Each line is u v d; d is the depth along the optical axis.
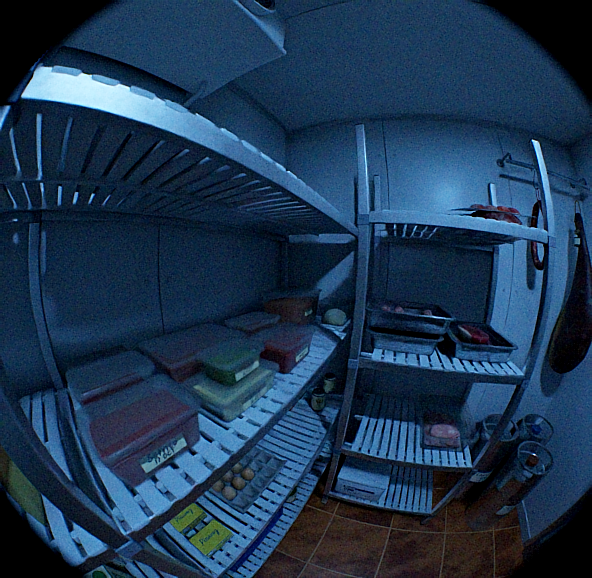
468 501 0.535
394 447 0.630
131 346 0.466
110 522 0.060
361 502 0.661
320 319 0.990
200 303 0.703
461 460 0.469
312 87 0.614
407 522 0.556
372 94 0.612
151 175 0.245
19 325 0.166
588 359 0.283
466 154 0.630
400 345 0.593
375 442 0.674
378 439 0.689
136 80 0.249
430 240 0.787
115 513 0.081
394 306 0.816
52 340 0.249
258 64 0.331
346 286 1.042
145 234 0.477
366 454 0.619
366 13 0.176
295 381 0.452
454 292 0.795
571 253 0.406
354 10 0.172
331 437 1.220
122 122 0.082
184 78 0.327
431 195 0.771
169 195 0.323
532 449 0.389
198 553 0.199
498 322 0.694
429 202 0.783
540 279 0.545
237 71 0.350
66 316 0.288
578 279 0.331
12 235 0.130
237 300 0.884
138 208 0.384
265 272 1.050
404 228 0.664
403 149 0.779
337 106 0.746
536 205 0.440
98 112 0.058
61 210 0.224
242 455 0.260
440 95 0.479
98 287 0.369
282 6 0.174
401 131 0.756
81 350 0.324
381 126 0.796
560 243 0.443
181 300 0.627
